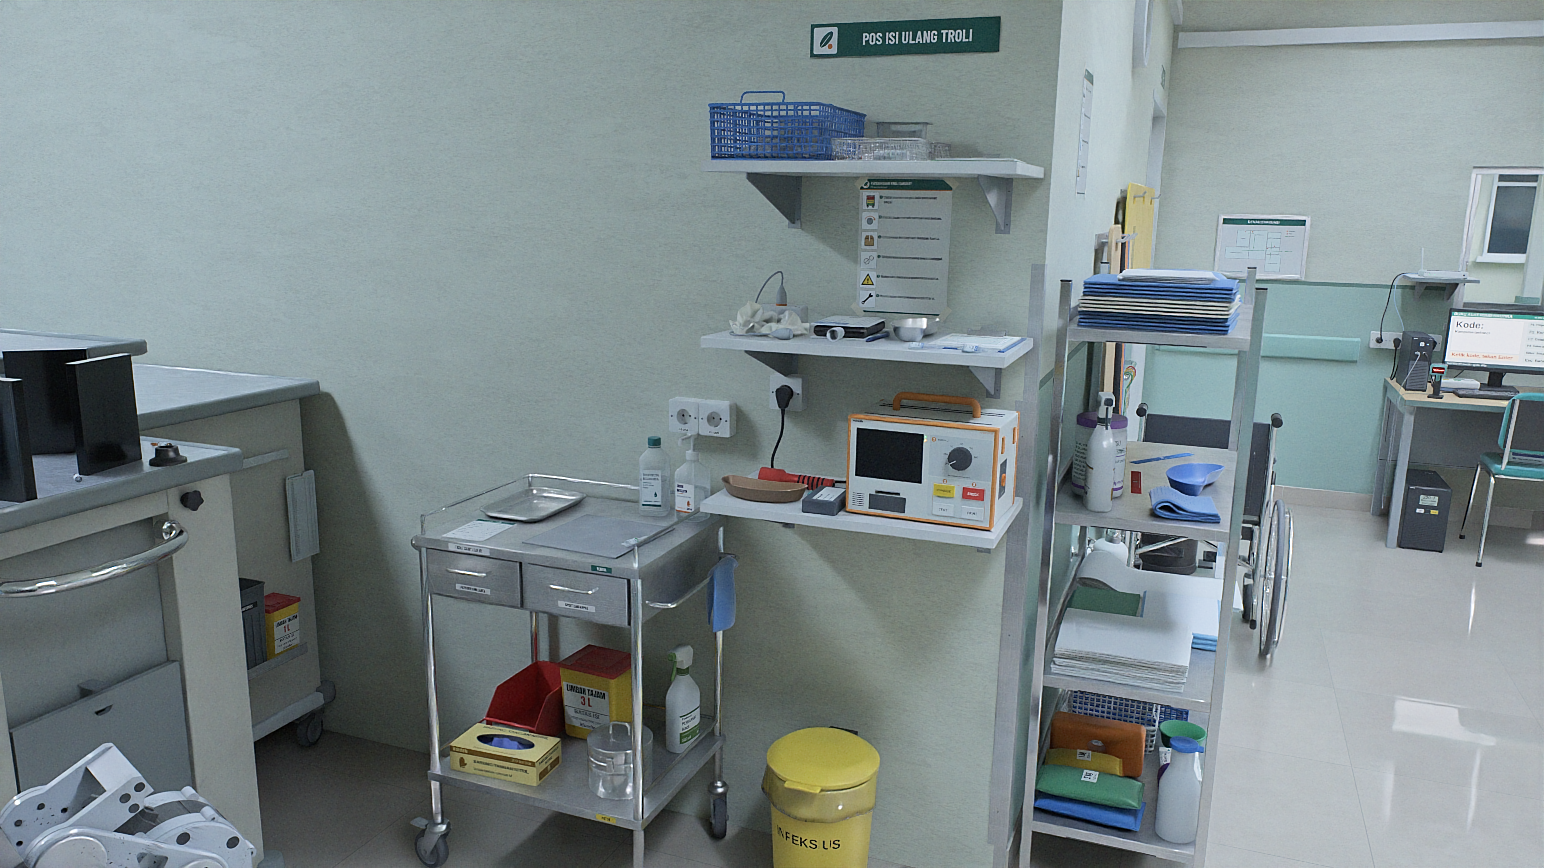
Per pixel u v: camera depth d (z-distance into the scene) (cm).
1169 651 260.0
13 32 336.1
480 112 282.3
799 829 250.3
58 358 221.3
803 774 247.4
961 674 264.1
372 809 300.6
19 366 219.1
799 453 268.3
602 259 277.7
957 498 225.0
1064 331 245.9
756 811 292.6
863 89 245.8
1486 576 508.8
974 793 268.8
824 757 251.8
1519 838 296.2
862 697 274.8
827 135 223.1
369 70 292.1
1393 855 287.4
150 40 317.2
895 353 219.5
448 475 308.3
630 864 277.8
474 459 304.0
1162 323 243.0
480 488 305.2
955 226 244.2
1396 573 510.8
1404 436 536.8
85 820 70.9
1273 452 401.3
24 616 195.7
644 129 266.8
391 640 327.7
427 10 282.2
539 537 253.8
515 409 295.9
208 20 308.3
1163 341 238.8
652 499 272.4
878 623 269.4
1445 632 440.2
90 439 207.9
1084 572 322.6
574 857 280.3
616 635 298.1
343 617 333.0
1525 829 300.6
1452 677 397.8
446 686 323.4
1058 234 253.5
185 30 311.9
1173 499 250.1
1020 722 271.7
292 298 316.4
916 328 227.8
